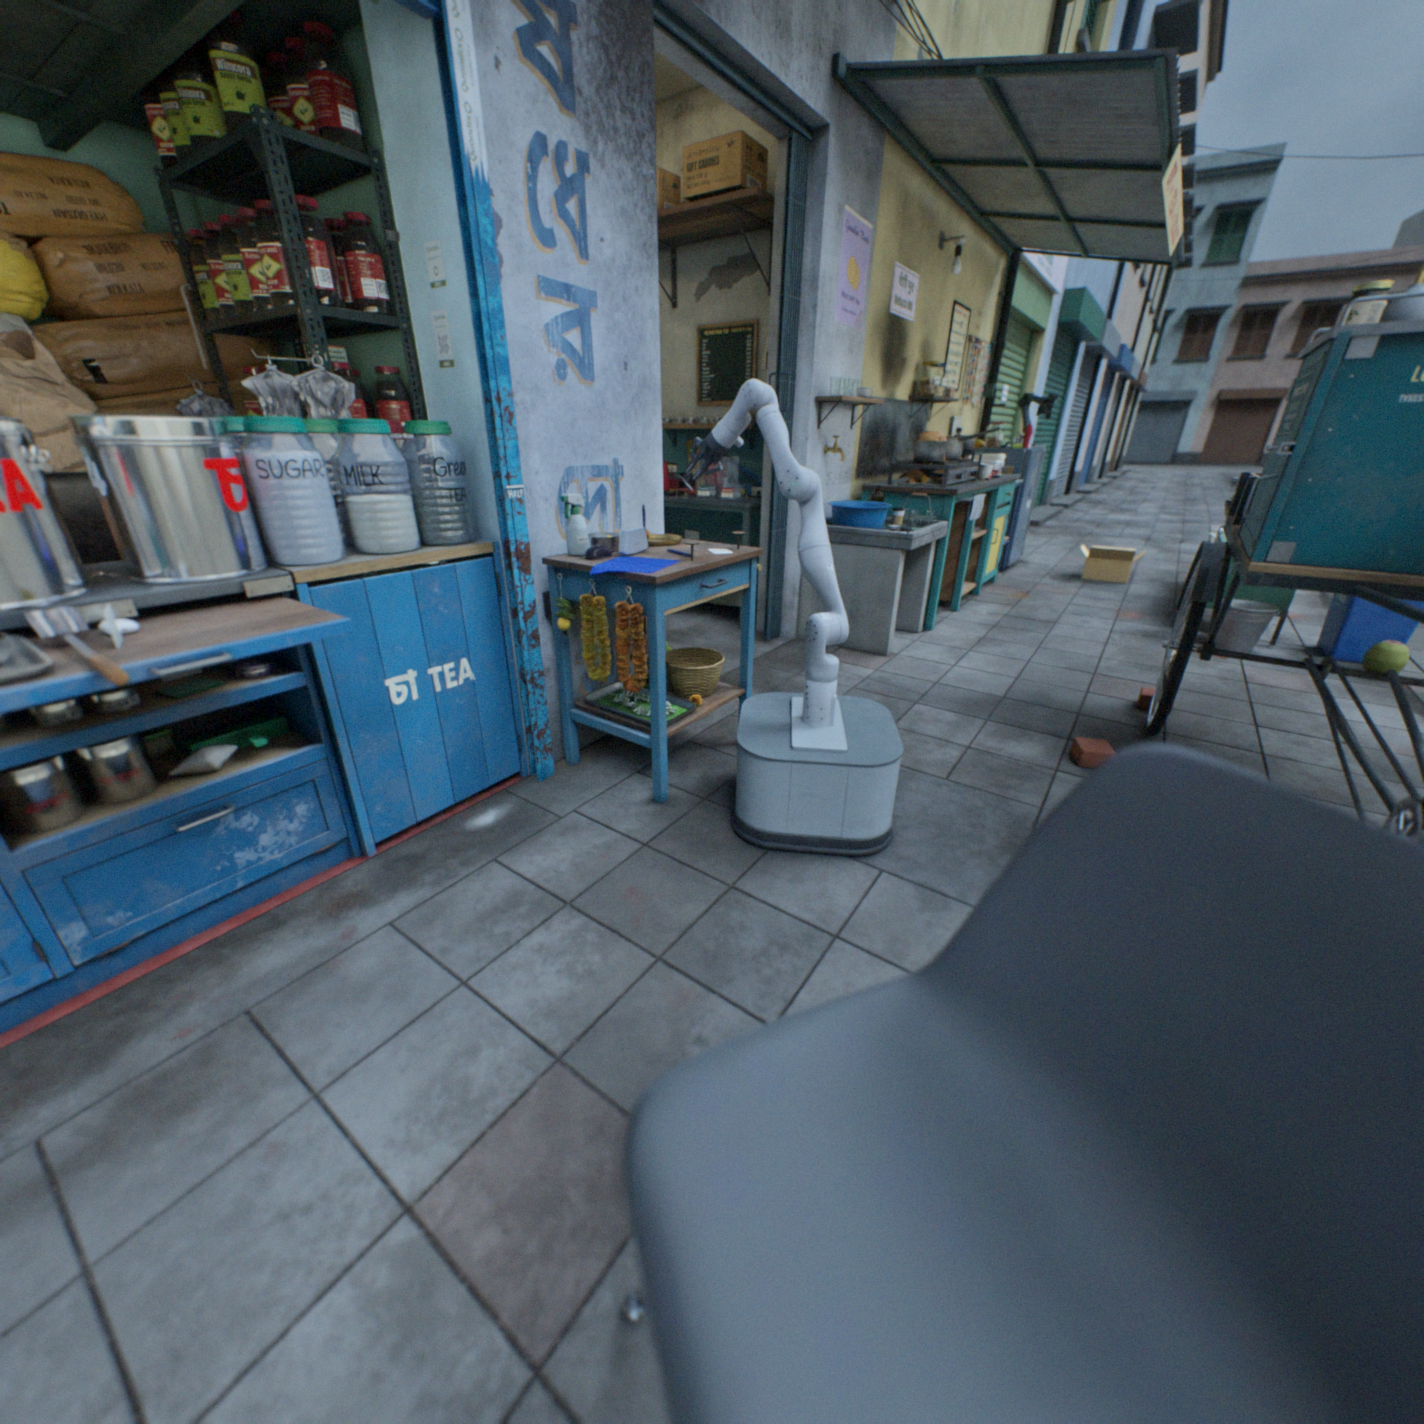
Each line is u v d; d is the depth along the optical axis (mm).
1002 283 5160
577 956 1397
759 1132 584
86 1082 1131
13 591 1067
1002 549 5310
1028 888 651
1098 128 2663
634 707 2044
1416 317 1387
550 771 2116
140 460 1172
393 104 1503
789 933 1465
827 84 2564
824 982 1334
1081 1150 584
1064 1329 483
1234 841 512
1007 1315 488
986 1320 483
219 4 1750
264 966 1369
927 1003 711
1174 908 547
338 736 1567
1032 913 648
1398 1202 408
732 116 3217
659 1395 769
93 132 2765
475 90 1401
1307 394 1552
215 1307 845
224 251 2333
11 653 1027
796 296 2908
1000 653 3354
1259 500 1818
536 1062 1163
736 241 3408
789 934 1462
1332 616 3347
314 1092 1116
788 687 2887
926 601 3698
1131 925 576
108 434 1146
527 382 1757
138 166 2893
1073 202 3629
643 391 2131
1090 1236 538
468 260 1534
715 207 2991
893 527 3105
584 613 1840
